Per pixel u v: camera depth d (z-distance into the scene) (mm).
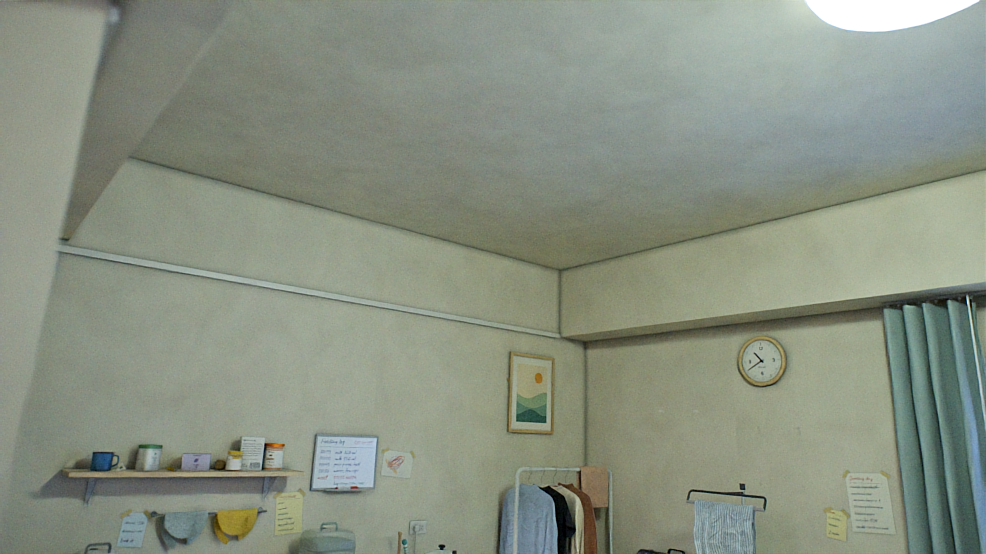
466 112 2697
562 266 5027
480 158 3137
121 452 3048
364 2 2033
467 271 4556
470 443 4325
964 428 3013
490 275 4686
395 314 4124
